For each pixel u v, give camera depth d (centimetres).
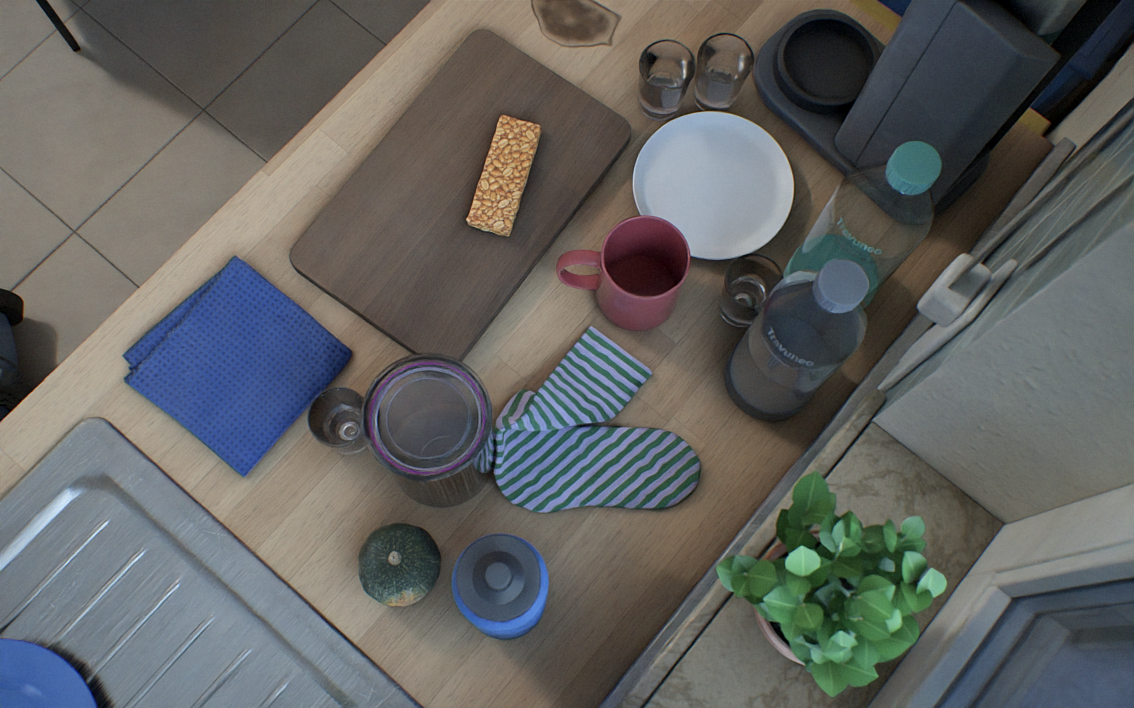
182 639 101.2
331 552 103.1
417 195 110.8
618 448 105.2
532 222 110.2
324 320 108.9
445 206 110.5
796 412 106.2
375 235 109.6
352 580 102.4
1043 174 111.5
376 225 109.9
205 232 111.2
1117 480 72.8
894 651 71.1
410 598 98.5
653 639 99.5
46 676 98.6
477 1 118.4
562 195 111.0
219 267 110.3
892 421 90.1
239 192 112.4
